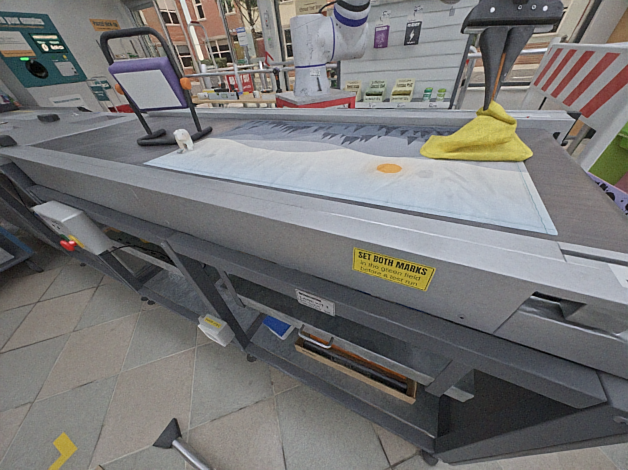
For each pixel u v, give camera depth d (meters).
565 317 0.221
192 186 0.354
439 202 0.295
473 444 0.445
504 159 0.371
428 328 0.289
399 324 0.297
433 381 0.431
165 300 1.101
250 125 0.724
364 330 0.508
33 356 1.075
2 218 1.908
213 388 0.912
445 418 0.678
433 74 1.657
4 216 1.667
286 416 0.823
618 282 0.166
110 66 0.542
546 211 0.263
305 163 0.436
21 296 1.382
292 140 0.559
